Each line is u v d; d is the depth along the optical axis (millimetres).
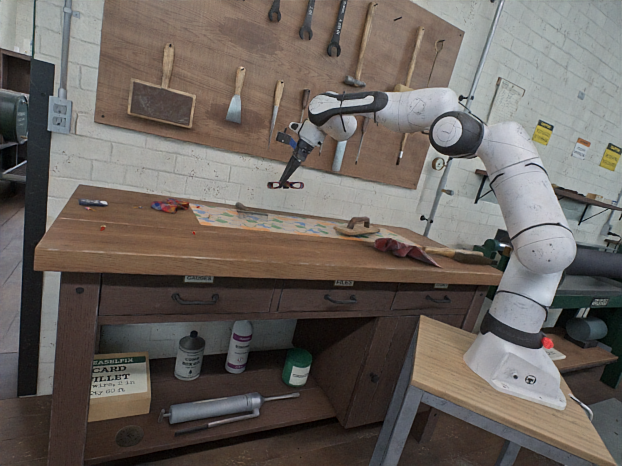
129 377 1221
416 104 894
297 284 1017
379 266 1089
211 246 904
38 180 1150
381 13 1472
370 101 943
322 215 1686
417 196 1919
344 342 1389
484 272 1346
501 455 1054
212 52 1241
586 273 2071
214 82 1275
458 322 1442
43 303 1276
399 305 1242
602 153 2596
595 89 2315
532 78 2022
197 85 1254
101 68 1118
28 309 1256
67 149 1163
